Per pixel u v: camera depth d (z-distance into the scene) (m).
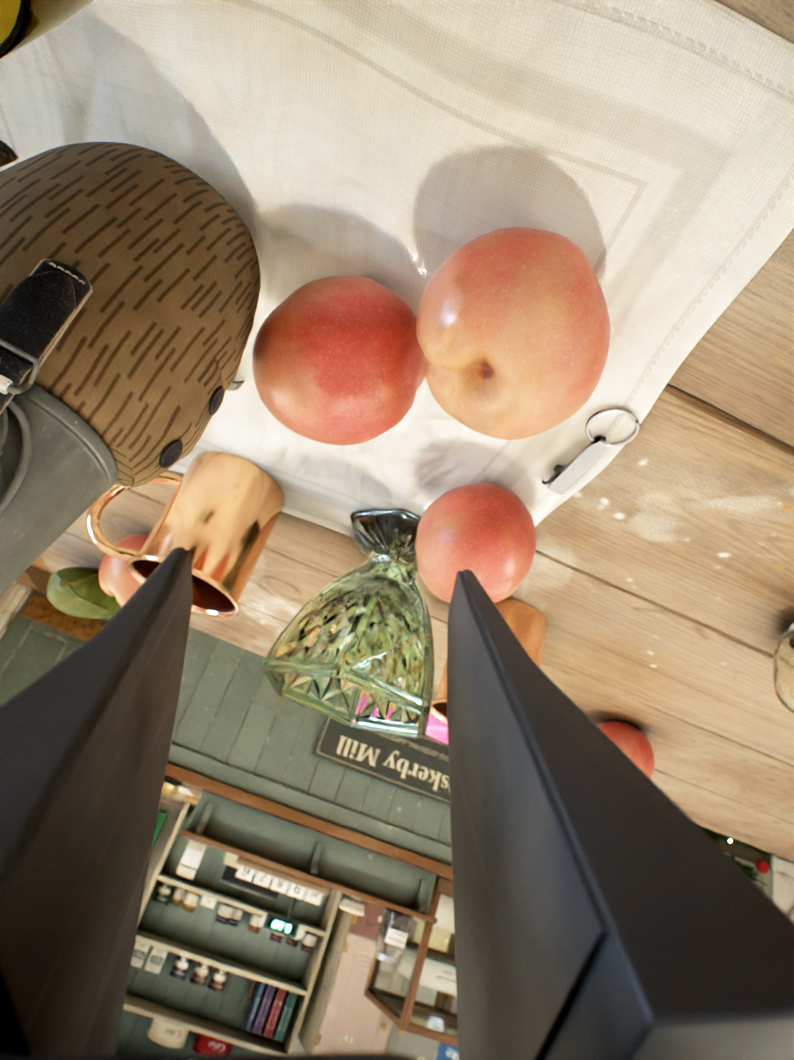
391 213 0.271
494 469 0.398
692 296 0.261
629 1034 0.056
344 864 2.001
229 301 0.255
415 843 2.074
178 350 0.232
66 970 0.072
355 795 2.094
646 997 0.055
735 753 0.689
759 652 0.492
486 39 0.207
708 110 0.205
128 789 0.089
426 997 3.373
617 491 0.382
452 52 0.213
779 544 0.377
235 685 2.129
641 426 0.332
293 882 1.888
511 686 0.091
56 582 0.722
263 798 1.983
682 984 0.056
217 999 3.461
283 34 0.224
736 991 0.056
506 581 0.374
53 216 0.214
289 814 1.985
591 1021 0.063
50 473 0.206
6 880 0.057
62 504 0.212
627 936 0.059
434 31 0.209
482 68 0.214
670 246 0.247
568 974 0.066
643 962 0.057
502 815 0.088
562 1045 0.068
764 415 0.302
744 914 0.063
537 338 0.223
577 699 0.691
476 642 0.104
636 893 0.064
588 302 0.229
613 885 0.064
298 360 0.265
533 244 0.227
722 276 0.250
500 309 0.223
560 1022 0.069
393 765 2.159
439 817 2.143
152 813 0.103
